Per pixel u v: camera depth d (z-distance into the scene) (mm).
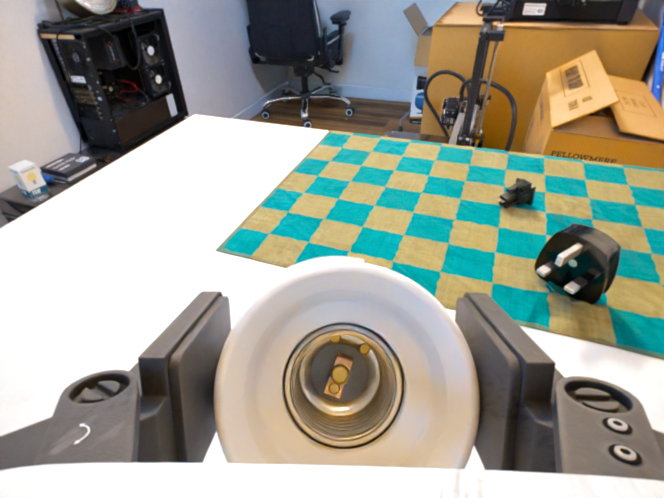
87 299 338
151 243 395
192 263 369
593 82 1033
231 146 562
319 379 132
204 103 2622
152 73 2018
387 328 107
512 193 414
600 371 268
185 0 2300
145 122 1909
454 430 94
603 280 292
